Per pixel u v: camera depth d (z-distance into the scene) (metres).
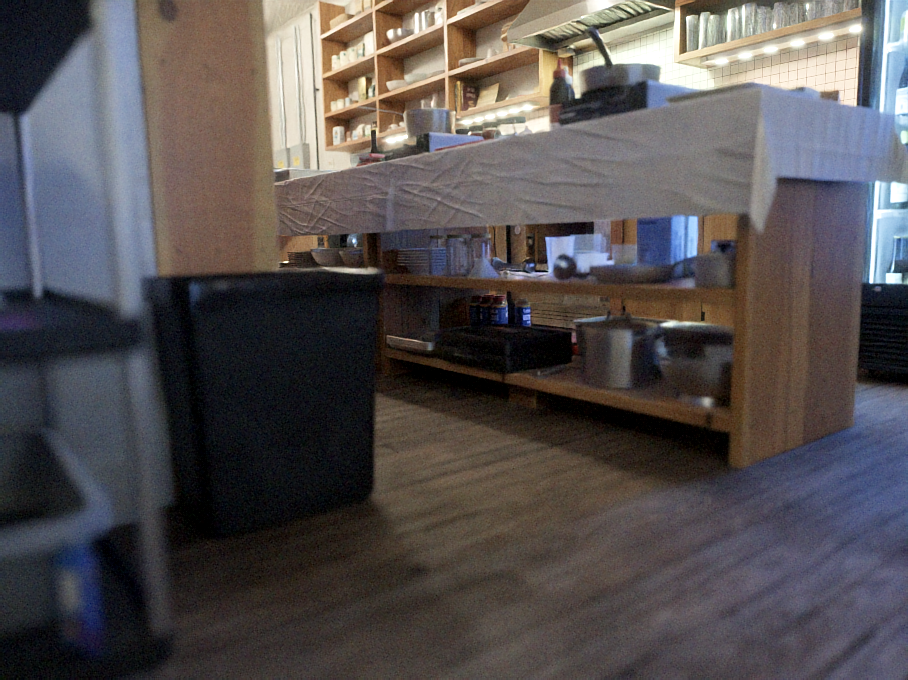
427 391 2.800
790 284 1.838
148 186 1.536
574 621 1.097
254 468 1.452
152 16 1.505
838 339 2.028
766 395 1.821
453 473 1.807
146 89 1.512
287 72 9.026
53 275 1.407
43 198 1.383
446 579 1.243
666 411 1.955
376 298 1.571
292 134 9.097
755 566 1.263
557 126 2.296
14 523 1.139
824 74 3.807
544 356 2.556
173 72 1.542
